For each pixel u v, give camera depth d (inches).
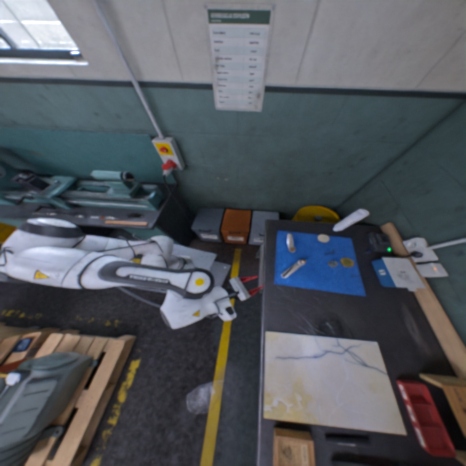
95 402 37.86
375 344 24.01
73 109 32.33
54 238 14.50
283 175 45.26
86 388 40.21
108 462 35.86
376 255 33.30
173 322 14.53
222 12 19.43
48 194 38.62
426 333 25.09
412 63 22.24
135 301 56.13
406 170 34.17
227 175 47.20
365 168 40.46
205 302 16.82
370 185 43.90
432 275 25.98
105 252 19.70
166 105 30.14
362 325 25.65
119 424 39.21
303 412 19.78
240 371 45.32
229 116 31.09
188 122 32.91
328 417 19.56
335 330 25.20
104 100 30.21
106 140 36.91
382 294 28.58
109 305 55.26
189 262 36.73
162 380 44.03
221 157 40.94
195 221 58.84
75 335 46.06
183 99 28.93
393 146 34.19
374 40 20.57
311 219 52.90
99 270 12.66
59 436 38.00
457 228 24.74
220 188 53.59
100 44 23.03
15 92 30.17
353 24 19.52
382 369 22.30
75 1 19.61
